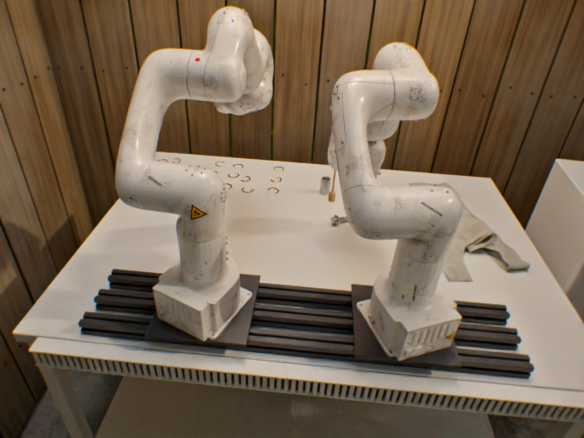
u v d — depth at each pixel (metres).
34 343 0.750
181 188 0.625
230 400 1.208
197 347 0.756
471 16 1.264
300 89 1.394
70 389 0.905
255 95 0.901
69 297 0.842
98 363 0.743
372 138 0.837
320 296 0.833
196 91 0.687
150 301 0.802
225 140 1.504
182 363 0.730
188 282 0.725
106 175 1.595
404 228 0.604
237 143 1.508
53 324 0.784
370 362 0.739
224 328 0.747
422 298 0.694
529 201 1.611
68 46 1.336
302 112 1.438
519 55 1.316
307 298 0.833
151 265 0.932
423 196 0.608
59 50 1.343
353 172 0.611
